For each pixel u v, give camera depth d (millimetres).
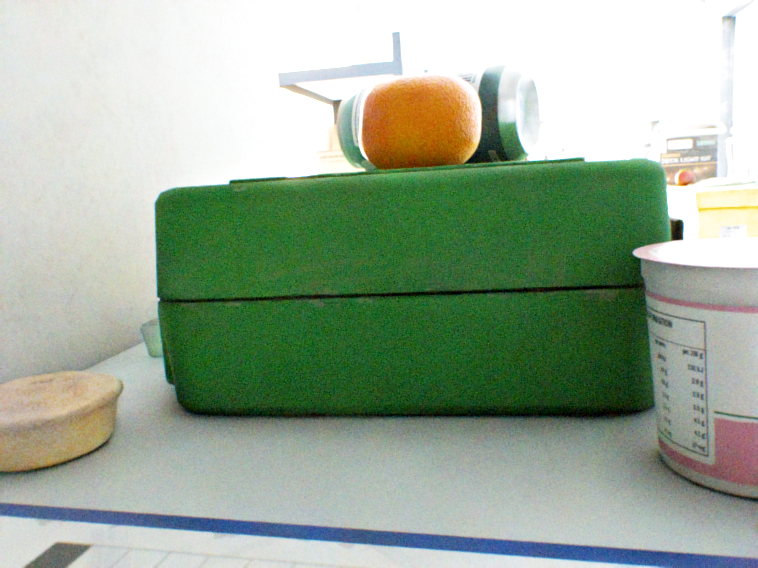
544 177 243
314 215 258
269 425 270
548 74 7528
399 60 2366
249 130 638
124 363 384
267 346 269
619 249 241
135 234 438
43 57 356
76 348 376
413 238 253
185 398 282
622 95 7419
